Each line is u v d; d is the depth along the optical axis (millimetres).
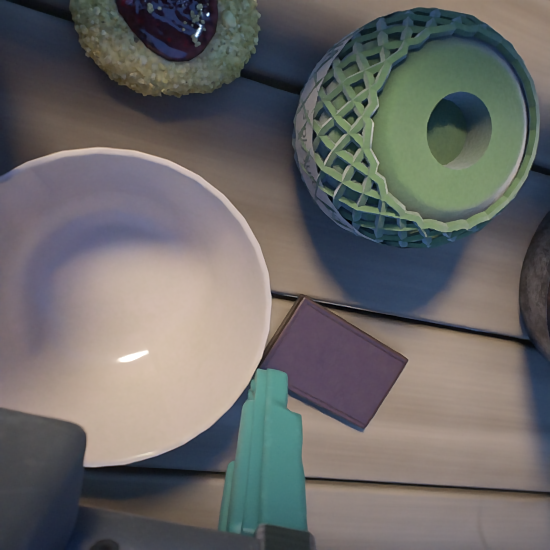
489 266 258
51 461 73
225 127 207
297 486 125
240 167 212
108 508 224
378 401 247
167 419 181
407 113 162
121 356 202
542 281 245
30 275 186
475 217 178
